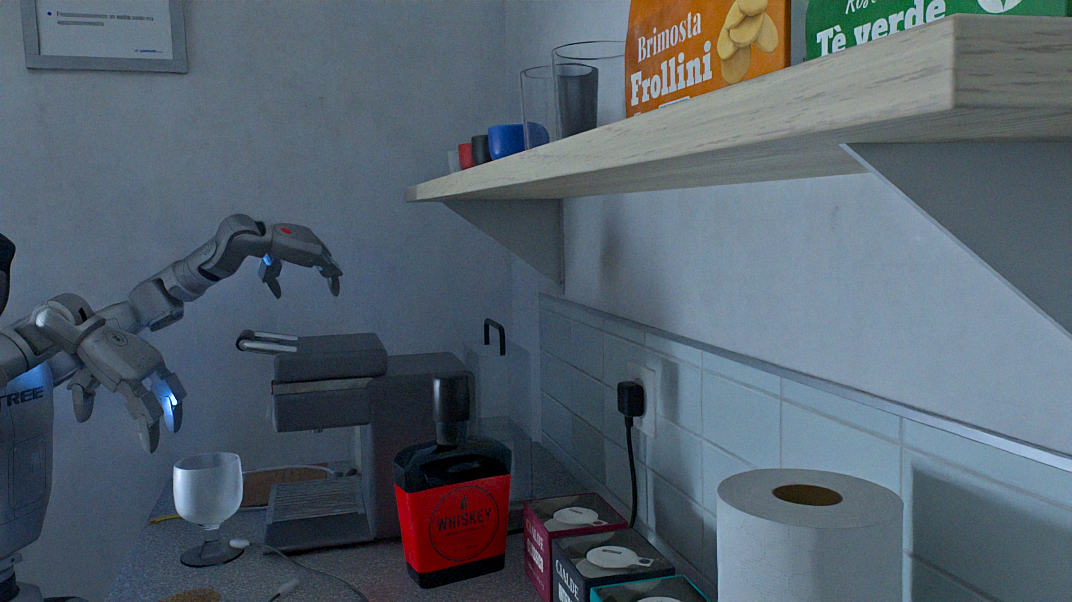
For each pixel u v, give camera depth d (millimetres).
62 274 1468
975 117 234
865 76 242
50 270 1463
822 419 664
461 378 919
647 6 568
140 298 1284
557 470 1321
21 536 1217
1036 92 216
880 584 479
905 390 577
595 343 1185
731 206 799
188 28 1489
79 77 1450
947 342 538
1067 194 344
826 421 659
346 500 1077
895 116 231
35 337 1032
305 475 1314
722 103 324
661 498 982
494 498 941
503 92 1646
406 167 1608
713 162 419
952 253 530
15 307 1454
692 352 884
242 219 1264
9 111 1427
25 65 1428
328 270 1350
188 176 1508
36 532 1243
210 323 1538
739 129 312
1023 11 270
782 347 724
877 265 599
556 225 1330
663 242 955
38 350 1033
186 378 1535
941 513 544
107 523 1521
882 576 480
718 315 834
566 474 1299
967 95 211
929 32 217
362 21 1565
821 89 262
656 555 795
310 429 999
